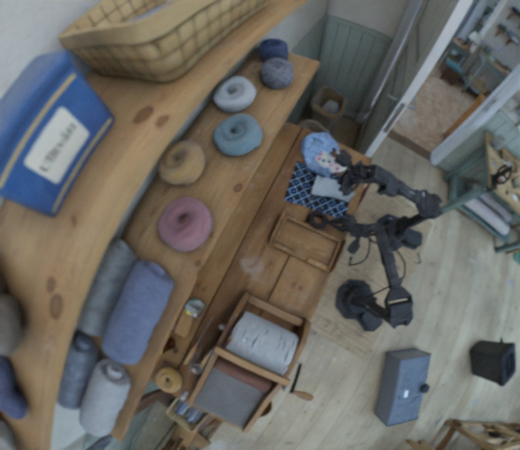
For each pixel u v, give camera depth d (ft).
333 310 3.446
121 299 1.298
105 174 0.592
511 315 4.672
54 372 0.447
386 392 4.161
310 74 2.060
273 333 2.241
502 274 5.101
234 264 3.059
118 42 0.450
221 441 4.299
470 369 4.394
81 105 0.479
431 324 4.932
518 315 4.622
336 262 2.823
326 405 4.544
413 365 3.969
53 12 0.384
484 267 5.223
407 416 3.599
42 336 0.463
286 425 4.426
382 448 3.985
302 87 2.005
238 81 1.808
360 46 4.096
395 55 3.811
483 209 4.714
